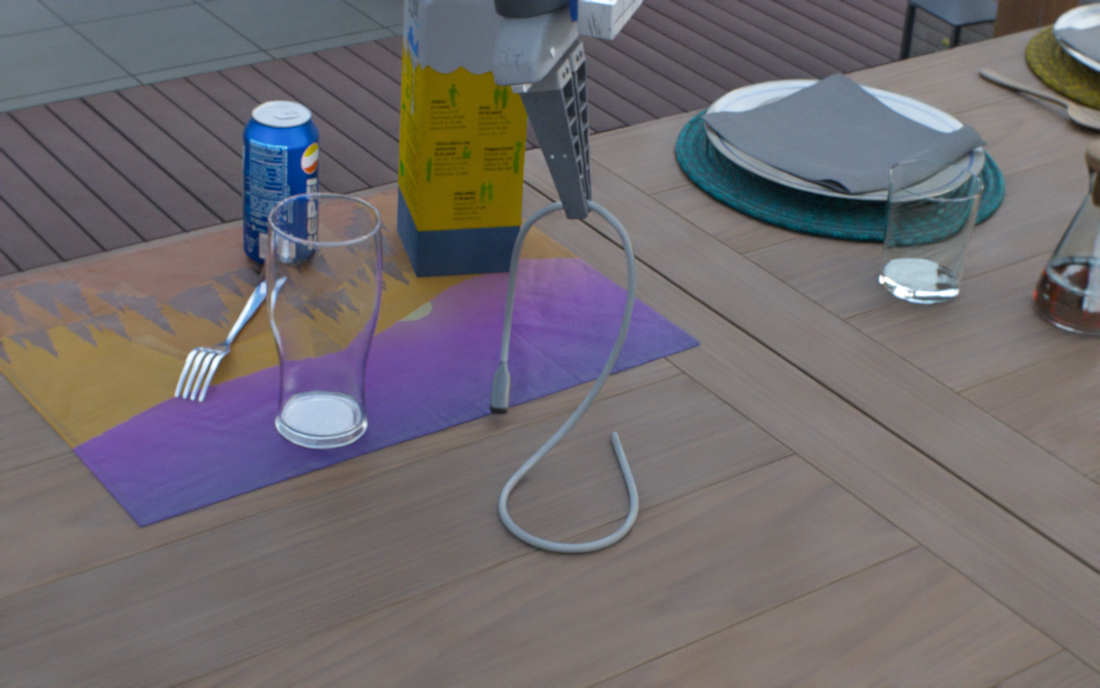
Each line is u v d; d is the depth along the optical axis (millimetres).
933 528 1426
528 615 1306
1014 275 1778
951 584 1369
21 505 1372
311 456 1448
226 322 1607
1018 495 1470
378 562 1345
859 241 1814
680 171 1919
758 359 1617
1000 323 1698
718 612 1323
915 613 1337
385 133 3896
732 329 1657
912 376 1610
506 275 1709
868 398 1576
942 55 2233
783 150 1916
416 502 1409
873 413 1556
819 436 1522
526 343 1611
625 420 1522
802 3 4682
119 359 1546
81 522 1360
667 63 4299
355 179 3696
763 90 2027
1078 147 2036
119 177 3634
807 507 1437
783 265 1763
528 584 1335
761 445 1505
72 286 1640
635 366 1593
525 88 1334
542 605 1316
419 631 1284
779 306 1697
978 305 1724
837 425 1537
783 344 1641
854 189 1826
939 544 1409
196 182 3639
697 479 1459
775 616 1324
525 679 1250
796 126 1979
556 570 1351
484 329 1626
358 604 1304
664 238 1793
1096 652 1314
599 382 1449
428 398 1528
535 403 1534
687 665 1273
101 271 1665
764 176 1843
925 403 1575
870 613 1334
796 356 1625
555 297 1681
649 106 4089
